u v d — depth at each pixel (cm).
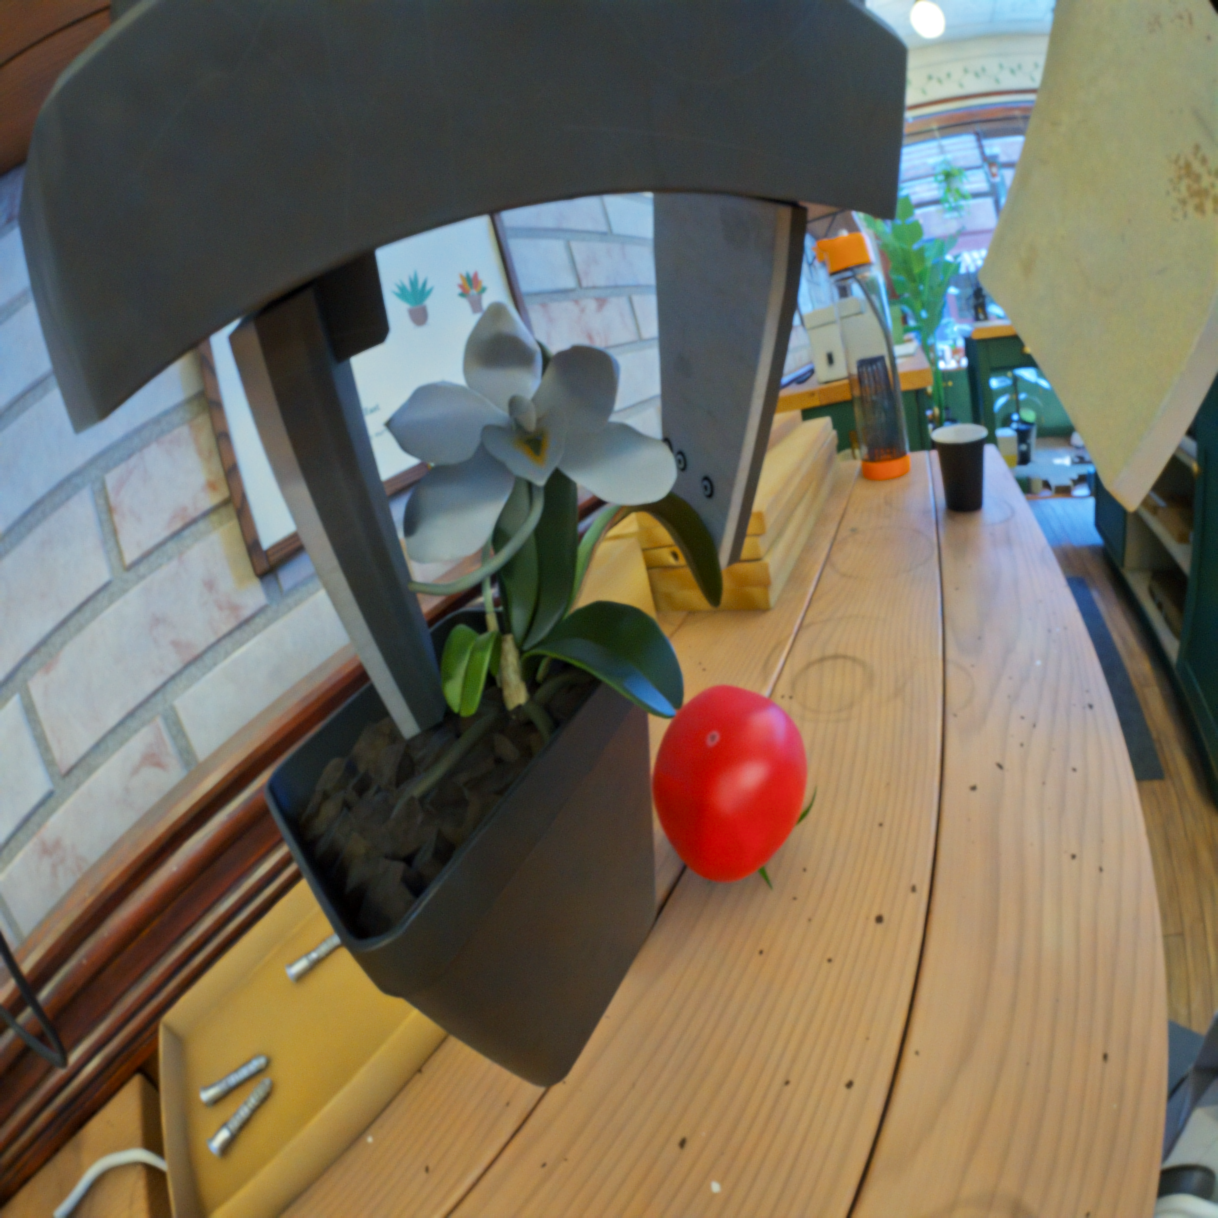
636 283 60.0
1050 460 164.3
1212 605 36.4
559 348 48.4
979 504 33.9
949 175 209.4
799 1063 10.7
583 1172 9.9
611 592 34.8
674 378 8.5
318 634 29.6
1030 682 17.1
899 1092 8.3
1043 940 8.6
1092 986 6.2
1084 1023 5.6
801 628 31.3
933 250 221.6
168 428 20.1
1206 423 31.4
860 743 20.6
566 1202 9.2
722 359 7.1
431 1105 12.7
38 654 12.5
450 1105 12.7
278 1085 13.0
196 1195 6.7
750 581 35.7
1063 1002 6.7
